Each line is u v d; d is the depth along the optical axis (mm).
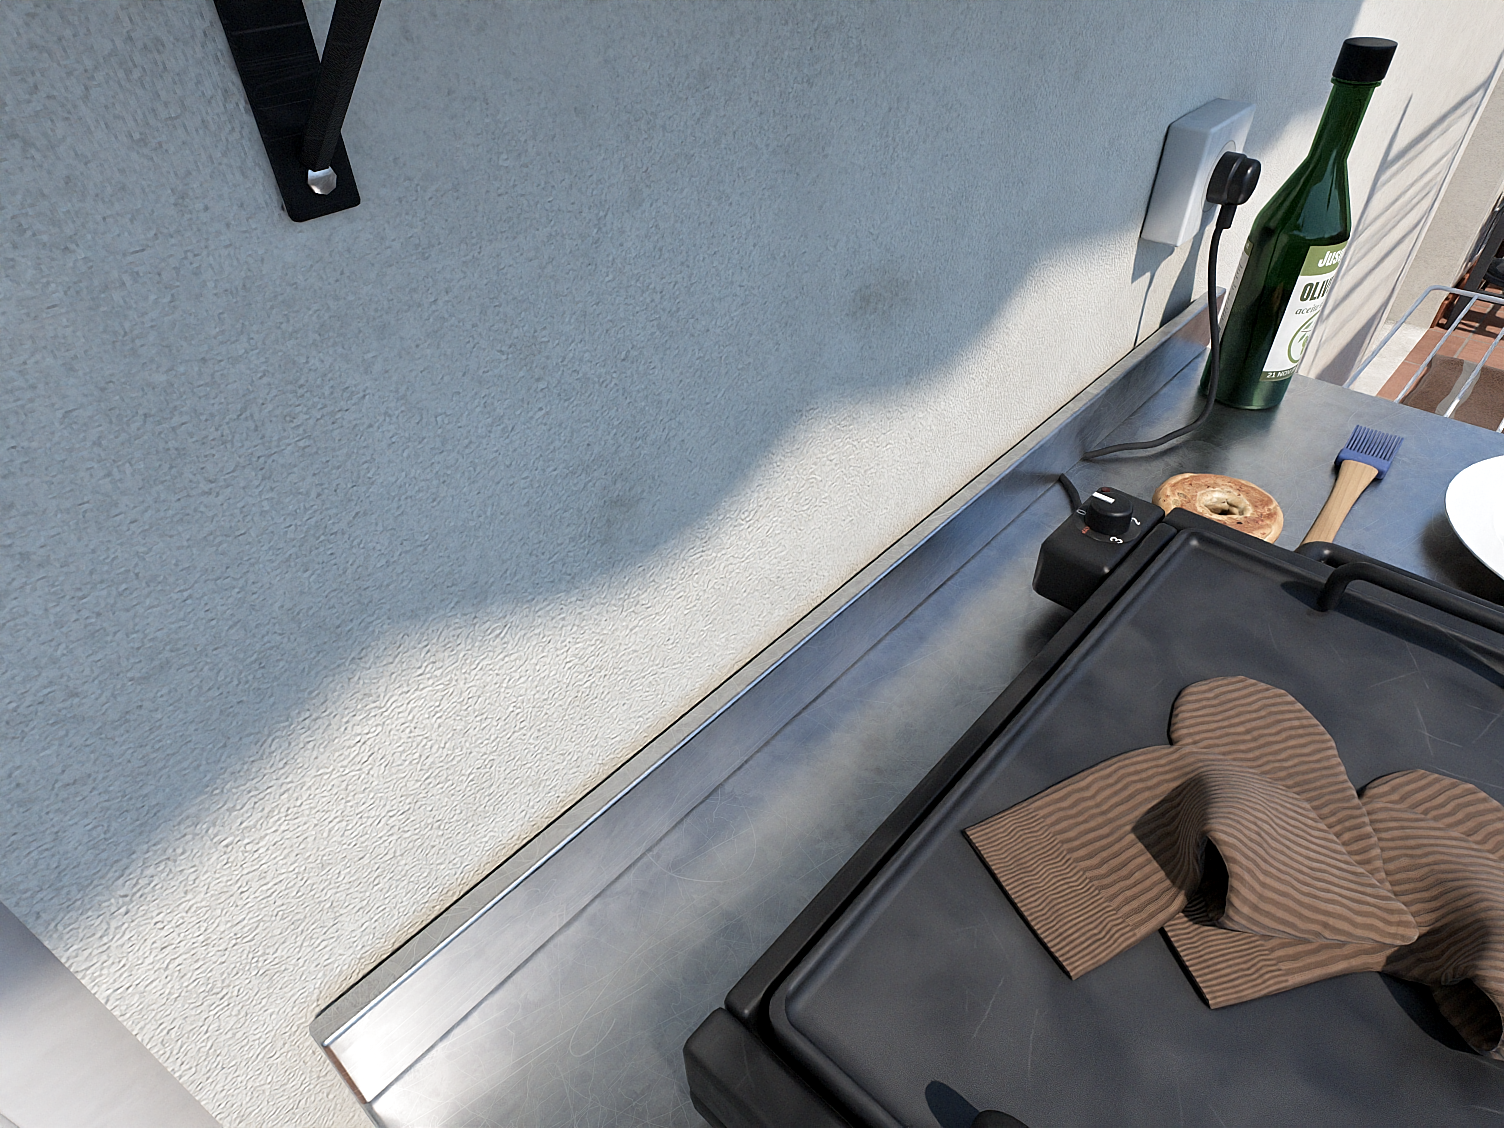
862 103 413
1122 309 775
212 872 327
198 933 334
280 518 289
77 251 223
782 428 474
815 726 565
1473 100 1618
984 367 623
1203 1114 341
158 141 225
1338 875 393
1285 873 383
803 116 388
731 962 454
